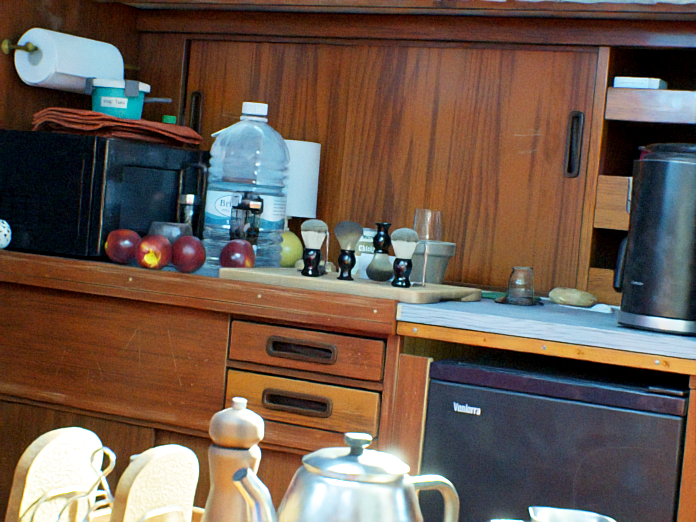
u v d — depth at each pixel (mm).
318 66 3285
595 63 2965
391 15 3157
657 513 2281
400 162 3169
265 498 1116
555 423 2361
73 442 1222
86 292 2786
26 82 3091
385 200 3185
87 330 2813
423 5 2926
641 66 3142
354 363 2531
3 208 3012
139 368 2755
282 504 1166
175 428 2723
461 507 2437
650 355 2285
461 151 3102
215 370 2674
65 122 3033
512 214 3046
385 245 2625
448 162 3116
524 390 2386
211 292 2651
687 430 2265
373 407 2513
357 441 1163
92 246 2889
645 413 2292
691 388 2283
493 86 3069
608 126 2992
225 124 3400
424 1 2925
